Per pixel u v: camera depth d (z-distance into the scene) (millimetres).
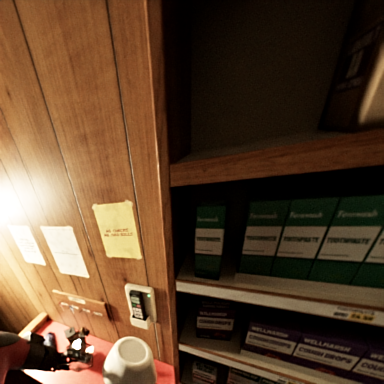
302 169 216
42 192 675
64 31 386
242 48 286
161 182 298
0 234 999
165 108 245
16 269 1150
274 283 321
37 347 555
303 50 262
